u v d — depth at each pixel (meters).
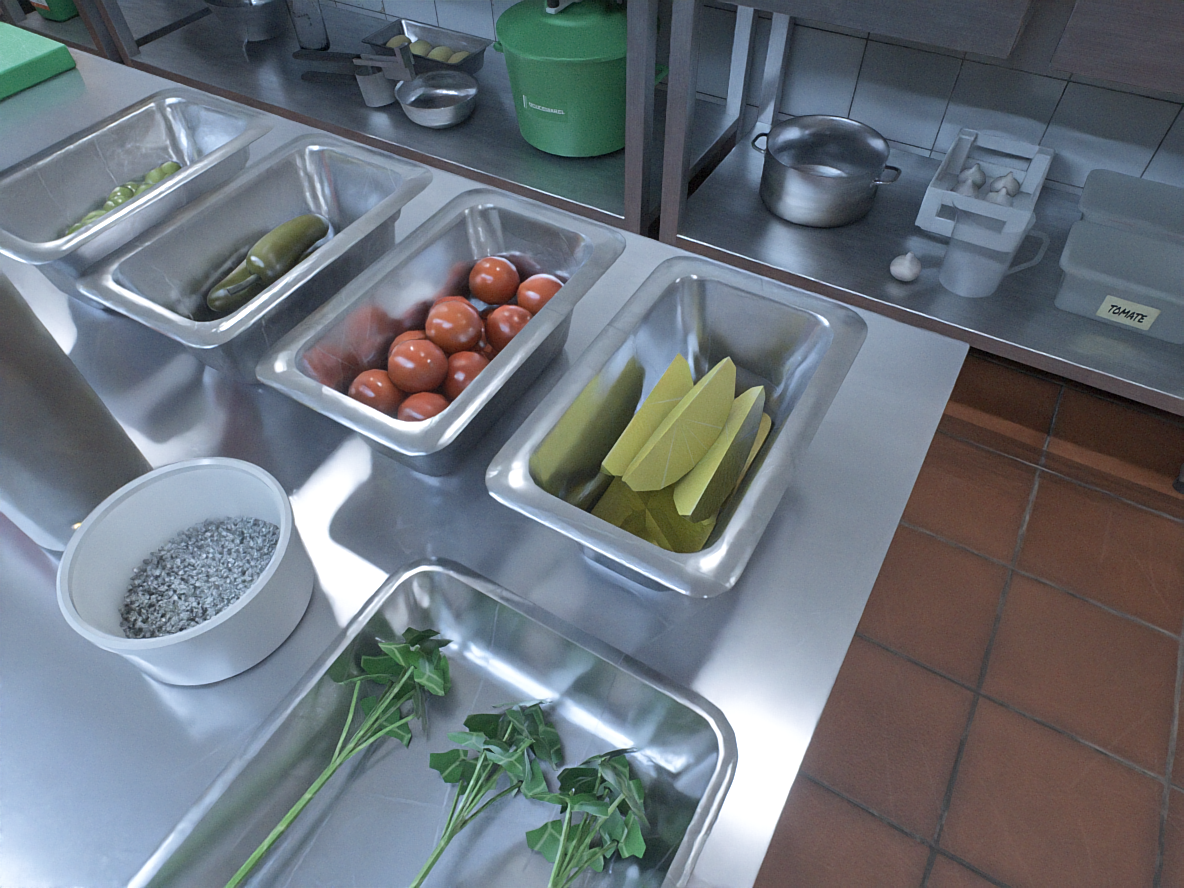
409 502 0.372
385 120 1.885
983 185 1.628
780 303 0.364
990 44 1.034
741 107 1.848
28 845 0.278
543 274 0.410
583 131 1.676
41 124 0.621
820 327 0.356
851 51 1.683
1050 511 1.347
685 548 0.343
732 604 0.334
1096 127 1.540
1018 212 1.420
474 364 0.367
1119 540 1.307
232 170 0.484
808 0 1.114
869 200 1.547
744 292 0.370
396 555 0.353
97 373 0.434
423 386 0.357
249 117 0.488
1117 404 1.505
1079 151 1.585
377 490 0.377
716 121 1.849
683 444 0.330
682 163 1.435
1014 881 0.985
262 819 0.275
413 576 0.322
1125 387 1.282
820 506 0.366
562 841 0.250
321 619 0.333
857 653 1.186
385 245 0.453
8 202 0.450
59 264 0.422
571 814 0.266
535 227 0.413
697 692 0.287
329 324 0.361
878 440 0.391
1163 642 1.188
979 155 1.692
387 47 2.001
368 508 0.370
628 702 0.294
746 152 1.755
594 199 1.646
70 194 0.475
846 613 0.330
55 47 0.668
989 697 1.138
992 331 1.356
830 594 0.336
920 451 0.386
